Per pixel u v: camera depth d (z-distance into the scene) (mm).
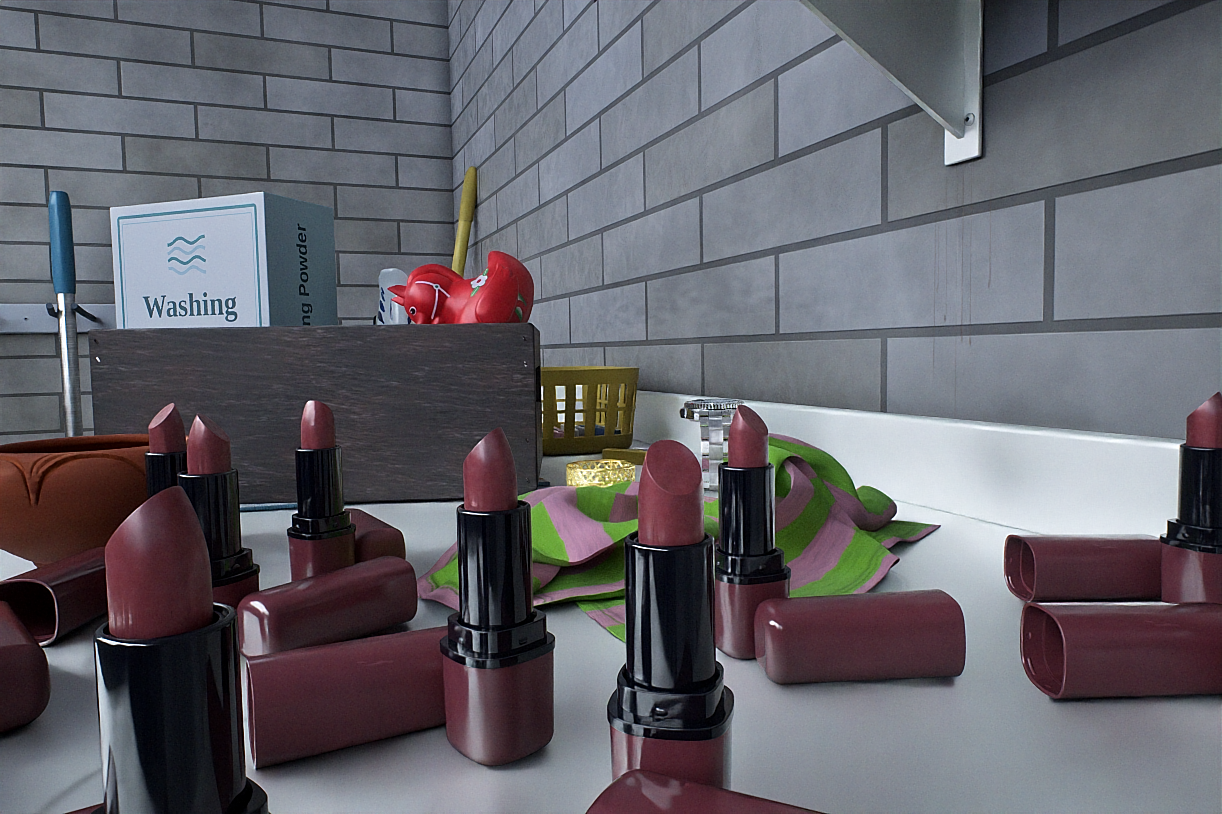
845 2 401
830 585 305
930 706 206
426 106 1624
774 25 597
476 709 176
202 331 484
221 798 105
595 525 305
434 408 496
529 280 580
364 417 494
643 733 142
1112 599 285
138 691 100
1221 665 202
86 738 197
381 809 163
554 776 175
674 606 143
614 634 259
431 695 192
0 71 1358
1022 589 296
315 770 179
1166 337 344
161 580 102
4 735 199
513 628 178
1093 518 361
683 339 751
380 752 187
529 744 180
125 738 100
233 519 248
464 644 179
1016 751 182
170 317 697
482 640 176
